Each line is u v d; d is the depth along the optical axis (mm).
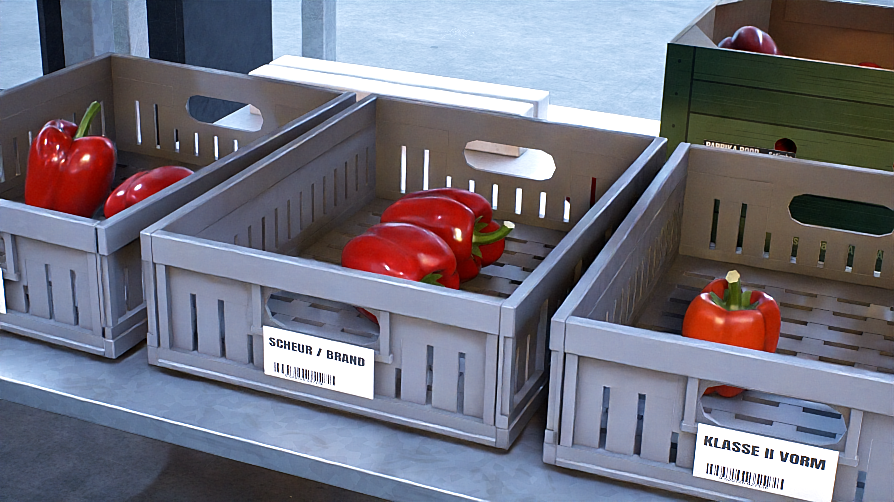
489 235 1234
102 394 1084
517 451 1023
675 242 1297
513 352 984
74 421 1673
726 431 933
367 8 3564
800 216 1548
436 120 1380
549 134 1339
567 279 1098
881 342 1168
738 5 1734
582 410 975
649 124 1986
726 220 1296
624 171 1322
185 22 2234
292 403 1079
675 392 944
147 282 1087
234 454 1037
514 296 980
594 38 3351
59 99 1449
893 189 1231
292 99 1433
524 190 1370
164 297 1085
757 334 1038
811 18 1758
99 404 1073
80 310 1125
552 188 1357
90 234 1083
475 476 991
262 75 1951
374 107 1398
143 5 1677
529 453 1021
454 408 1022
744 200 1283
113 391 1089
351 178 1378
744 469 938
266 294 1052
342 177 1359
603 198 1158
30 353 1142
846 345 1164
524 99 1880
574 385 964
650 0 3723
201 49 2291
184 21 2231
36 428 1656
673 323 1191
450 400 1021
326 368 1045
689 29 1598
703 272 1289
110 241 1085
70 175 1304
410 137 1398
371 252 1140
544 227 1375
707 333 1045
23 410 1693
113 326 1112
